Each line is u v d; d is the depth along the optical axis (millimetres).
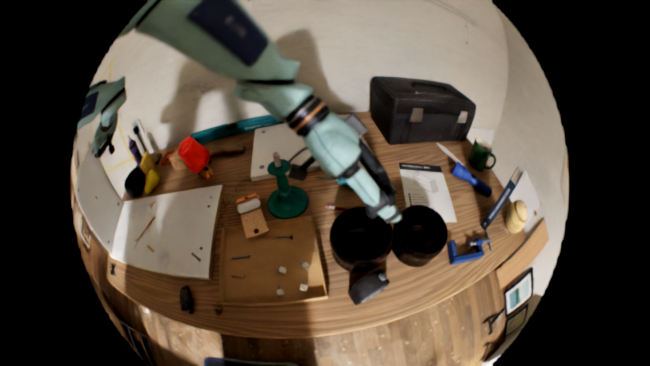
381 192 279
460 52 615
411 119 584
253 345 803
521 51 271
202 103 703
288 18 526
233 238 454
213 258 419
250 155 668
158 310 289
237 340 813
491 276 893
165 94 613
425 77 738
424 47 627
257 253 428
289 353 782
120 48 224
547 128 351
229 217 501
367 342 810
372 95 706
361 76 733
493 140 1048
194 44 113
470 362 415
